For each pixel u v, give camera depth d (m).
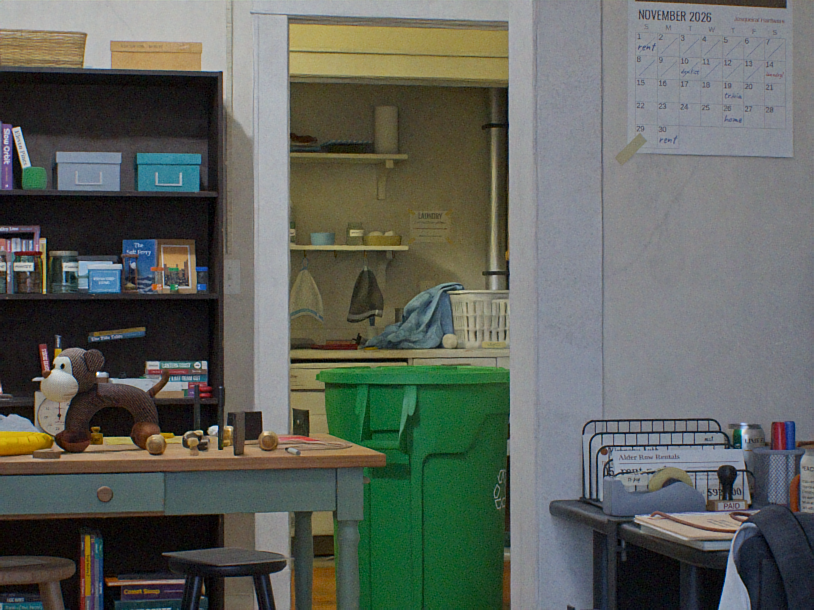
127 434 6.005
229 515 6.122
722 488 2.858
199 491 4.048
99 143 5.992
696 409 3.140
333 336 8.670
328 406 6.325
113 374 5.997
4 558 4.567
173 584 5.784
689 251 3.139
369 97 8.736
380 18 6.240
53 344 5.956
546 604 3.067
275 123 6.146
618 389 3.110
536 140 3.075
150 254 5.876
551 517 3.070
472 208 8.842
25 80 5.864
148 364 5.885
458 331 8.285
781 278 3.175
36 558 4.567
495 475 6.263
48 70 5.670
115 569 5.994
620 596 3.005
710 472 2.932
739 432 3.061
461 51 7.788
